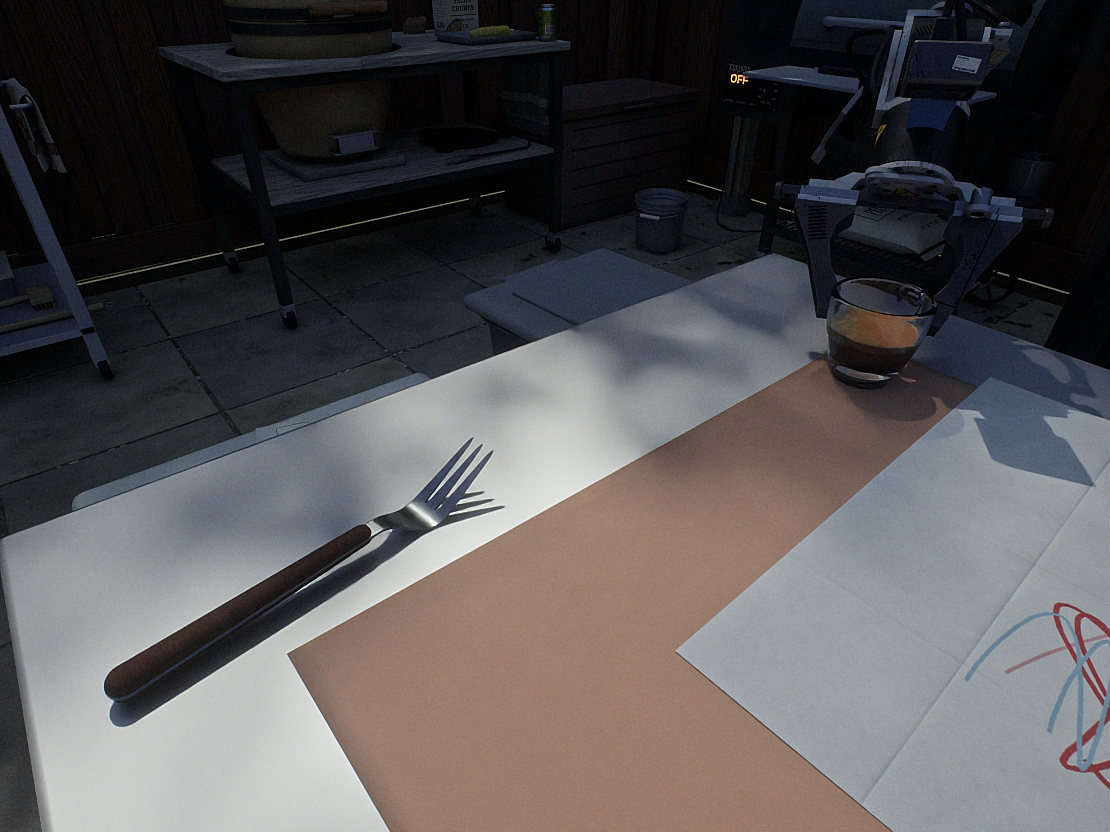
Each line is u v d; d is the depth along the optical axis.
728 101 2.746
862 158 0.606
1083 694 0.277
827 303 0.475
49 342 2.024
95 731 0.263
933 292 2.315
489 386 0.472
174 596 0.318
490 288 1.354
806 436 0.424
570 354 0.510
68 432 1.947
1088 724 0.266
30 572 0.330
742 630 0.302
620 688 0.279
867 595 0.319
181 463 1.169
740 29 2.602
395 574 0.329
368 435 0.424
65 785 0.246
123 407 2.054
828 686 0.279
